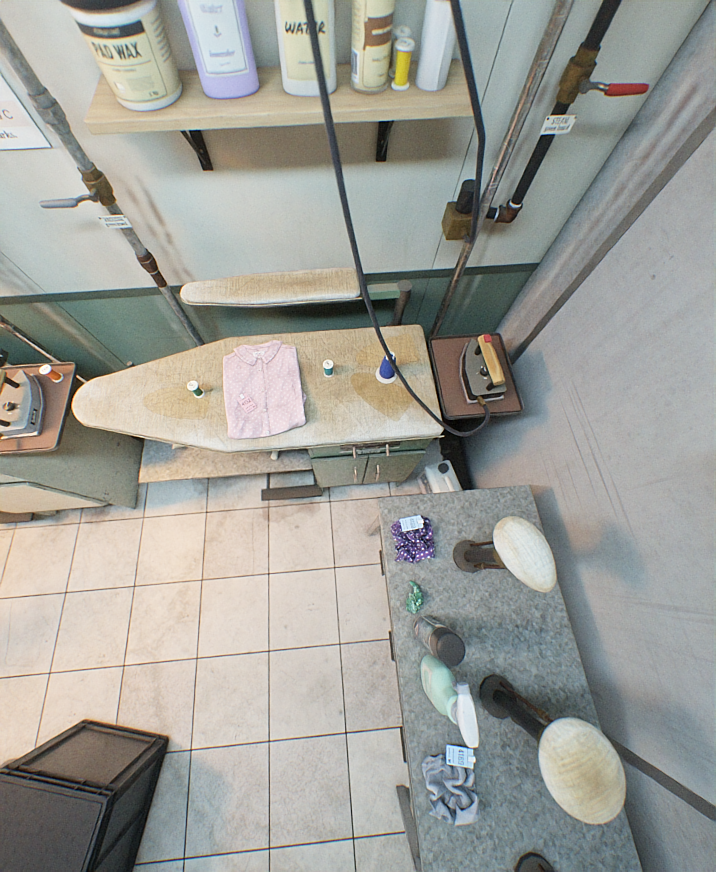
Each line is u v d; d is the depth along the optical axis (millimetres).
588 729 561
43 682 1527
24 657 1562
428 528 990
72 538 1757
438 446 1951
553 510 1147
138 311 1165
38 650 1573
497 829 767
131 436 1969
